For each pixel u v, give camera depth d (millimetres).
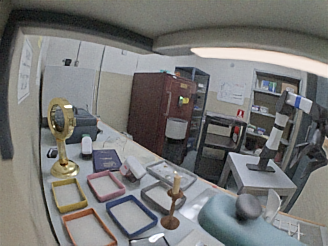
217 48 141
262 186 511
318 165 263
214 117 1778
